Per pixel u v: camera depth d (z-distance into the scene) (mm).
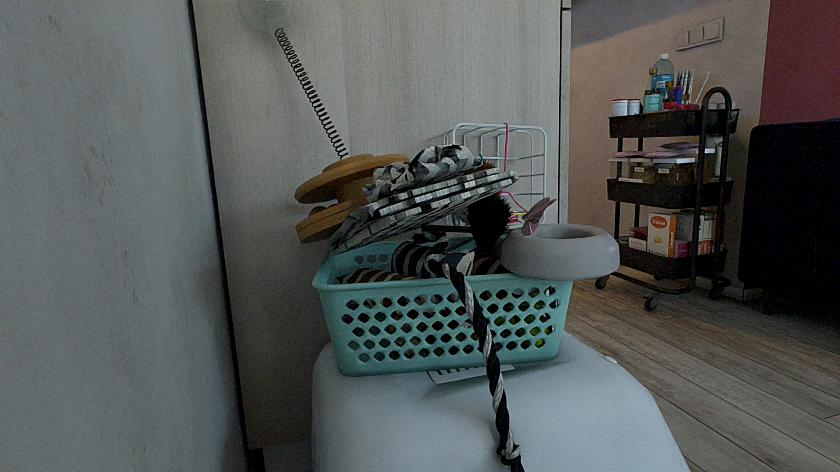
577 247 473
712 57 1890
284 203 698
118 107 306
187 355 429
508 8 751
